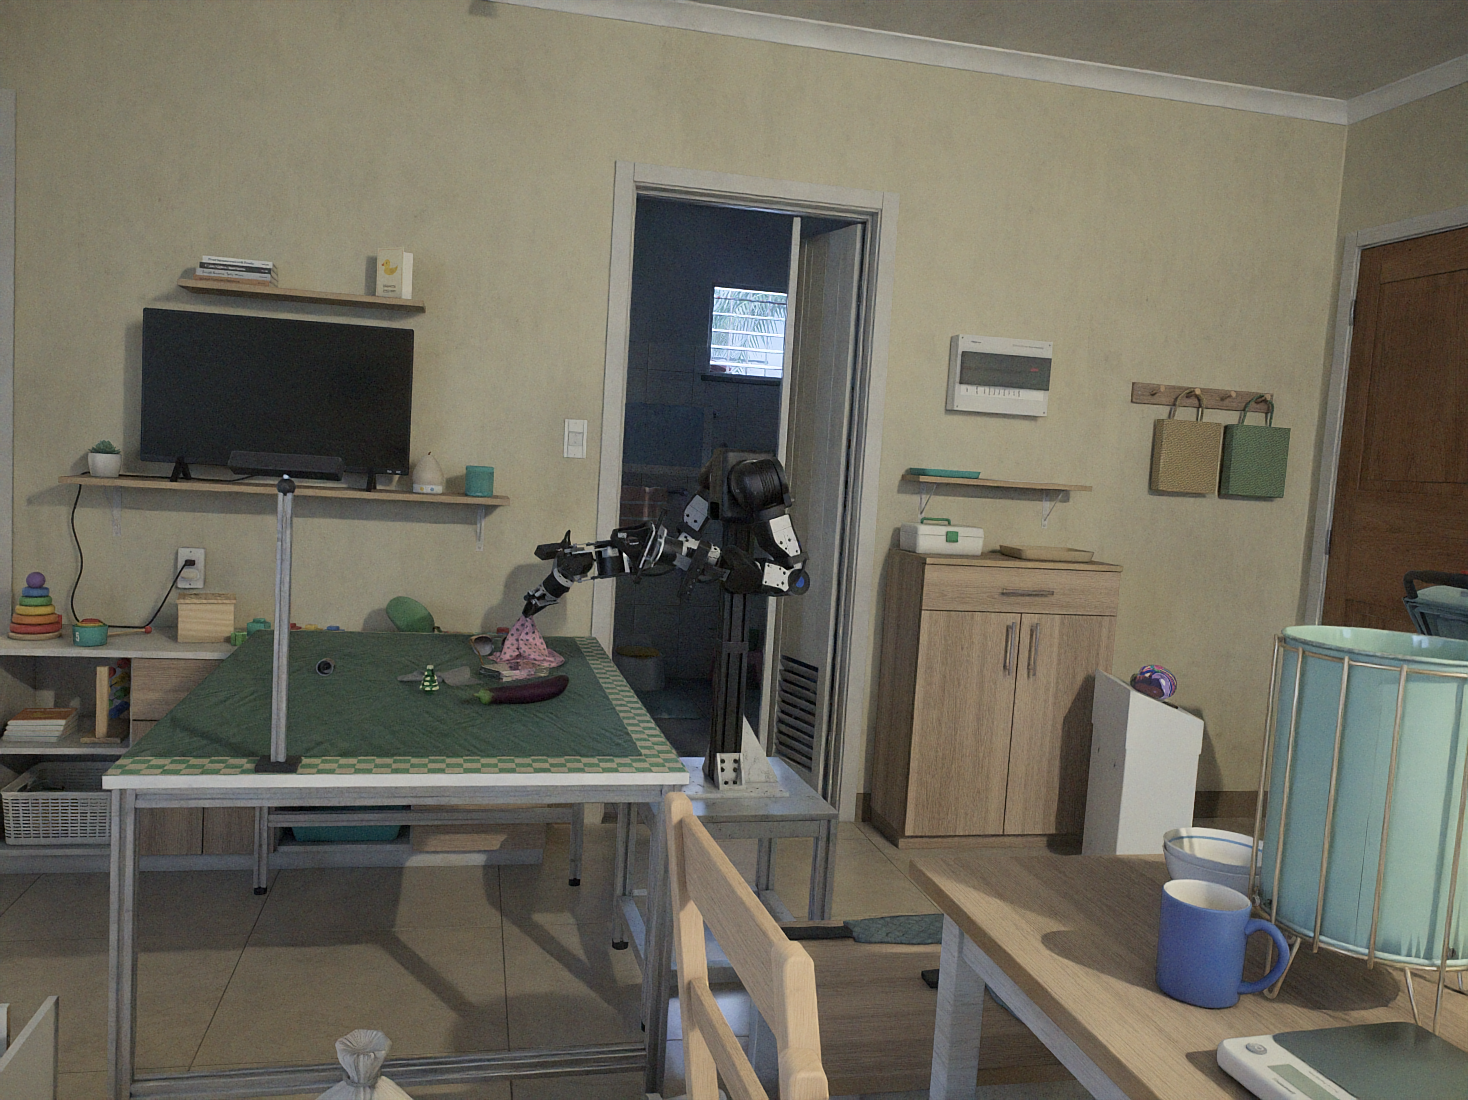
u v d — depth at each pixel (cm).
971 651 358.4
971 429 386.4
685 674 622.6
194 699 215.6
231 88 327.4
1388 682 100.3
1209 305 401.2
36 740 304.1
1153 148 390.8
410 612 329.1
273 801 173.2
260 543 341.0
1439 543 360.2
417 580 351.8
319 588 345.8
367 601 349.2
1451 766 99.1
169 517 334.8
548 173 348.6
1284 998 108.5
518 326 351.0
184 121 325.6
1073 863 142.8
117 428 329.5
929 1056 150.0
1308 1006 107.1
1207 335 402.2
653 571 613.3
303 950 268.3
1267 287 405.4
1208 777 419.7
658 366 603.2
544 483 357.3
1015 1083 148.9
